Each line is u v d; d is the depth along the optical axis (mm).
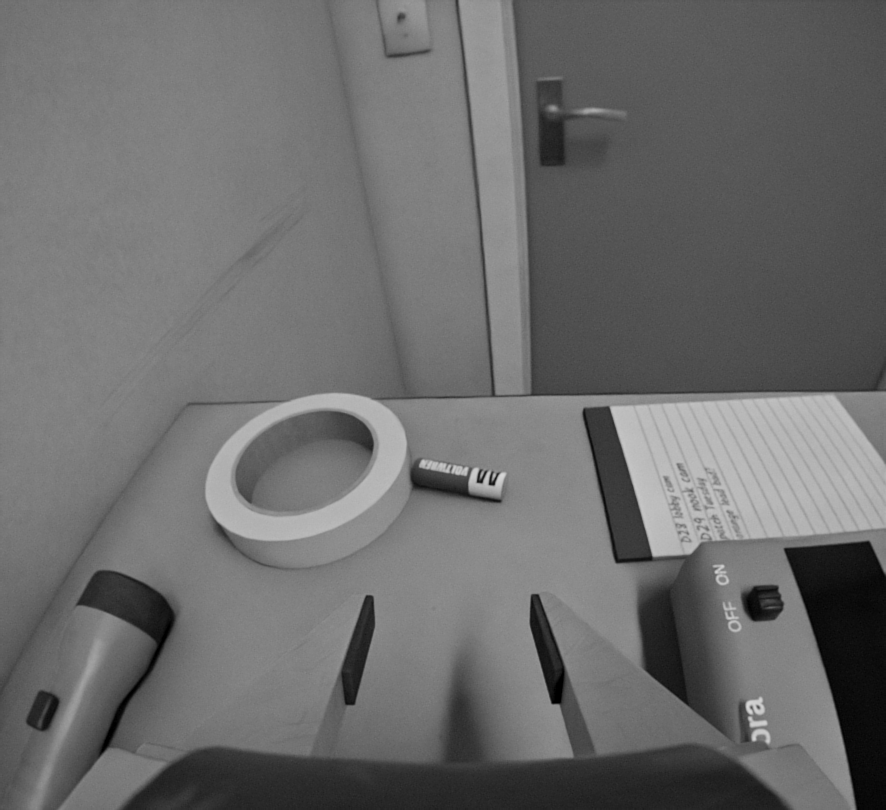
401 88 680
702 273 887
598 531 223
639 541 211
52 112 211
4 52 167
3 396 202
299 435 294
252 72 423
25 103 191
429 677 179
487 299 909
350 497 229
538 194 839
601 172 795
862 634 119
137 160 289
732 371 1021
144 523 261
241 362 436
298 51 518
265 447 281
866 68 566
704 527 210
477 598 204
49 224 224
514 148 723
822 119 650
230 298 417
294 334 545
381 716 168
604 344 1026
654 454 251
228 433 319
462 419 300
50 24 190
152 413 319
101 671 158
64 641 161
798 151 698
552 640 99
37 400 224
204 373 381
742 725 112
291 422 286
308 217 576
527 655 181
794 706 110
